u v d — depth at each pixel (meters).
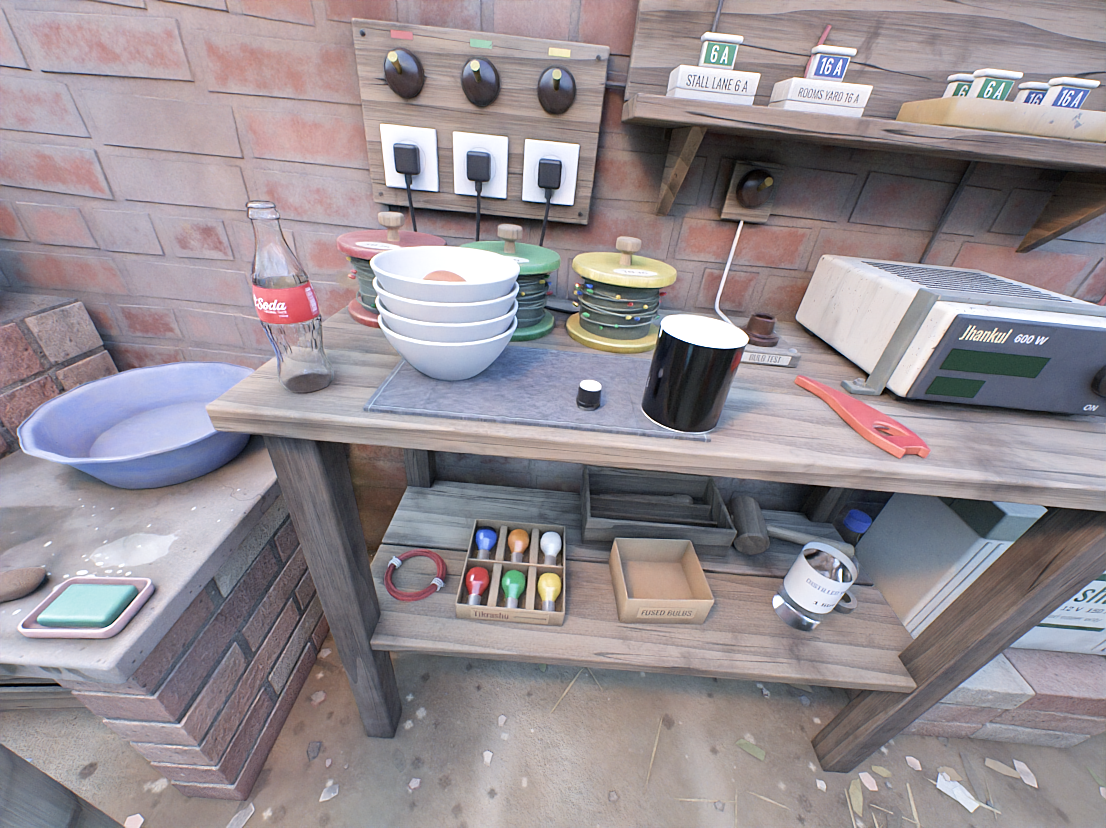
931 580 0.804
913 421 0.497
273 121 0.665
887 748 0.911
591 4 0.578
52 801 0.242
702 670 0.672
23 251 0.788
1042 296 0.550
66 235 0.768
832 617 0.769
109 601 0.491
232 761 0.701
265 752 0.792
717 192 0.696
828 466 0.410
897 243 0.730
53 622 0.471
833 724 0.847
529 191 0.670
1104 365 0.478
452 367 0.433
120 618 0.480
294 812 0.745
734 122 0.511
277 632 0.797
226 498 0.666
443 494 0.944
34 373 0.725
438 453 1.018
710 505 0.942
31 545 0.566
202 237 0.763
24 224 0.763
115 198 0.734
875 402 0.530
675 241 0.742
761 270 0.764
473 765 0.823
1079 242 0.722
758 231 0.726
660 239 0.739
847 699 0.989
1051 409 0.510
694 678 0.999
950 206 0.683
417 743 0.845
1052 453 0.463
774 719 0.940
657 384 0.415
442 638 0.674
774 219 0.718
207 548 0.587
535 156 0.644
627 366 0.544
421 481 0.947
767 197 0.665
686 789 0.821
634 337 0.602
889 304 0.544
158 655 0.538
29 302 0.748
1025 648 0.892
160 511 0.633
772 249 0.741
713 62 0.520
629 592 0.771
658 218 0.721
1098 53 0.555
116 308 0.845
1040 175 0.666
